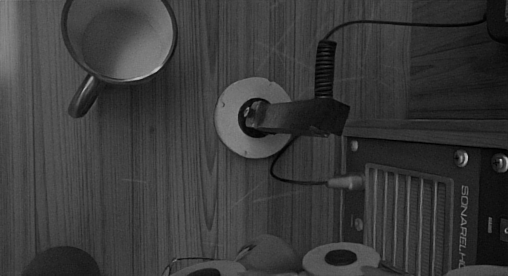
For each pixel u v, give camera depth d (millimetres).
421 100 472
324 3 451
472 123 279
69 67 373
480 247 280
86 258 368
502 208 264
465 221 292
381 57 478
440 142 308
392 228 371
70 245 381
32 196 369
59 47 369
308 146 454
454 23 423
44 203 372
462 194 295
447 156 308
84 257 366
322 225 465
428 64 460
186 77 407
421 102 472
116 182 391
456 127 292
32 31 362
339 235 455
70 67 373
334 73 460
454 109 424
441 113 442
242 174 431
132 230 399
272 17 432
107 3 350
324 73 456
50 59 367
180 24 402
